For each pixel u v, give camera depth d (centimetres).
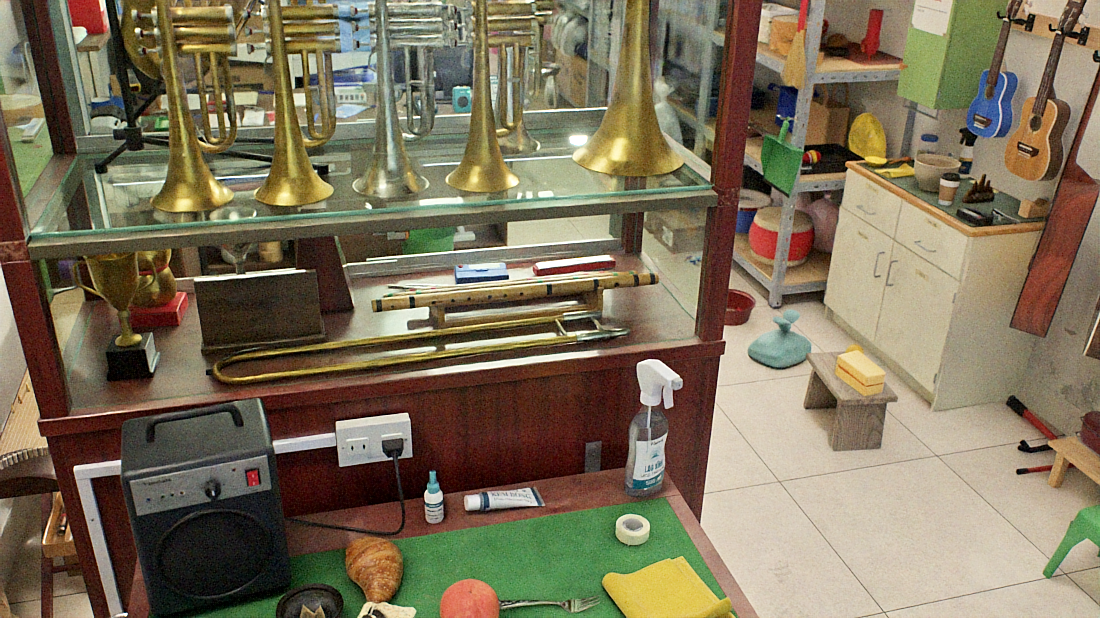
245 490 129.5
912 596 257.7
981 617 251.0
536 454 169.2
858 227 375.1
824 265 433.1
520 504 158.9
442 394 158.3
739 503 292.9
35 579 255.5
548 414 166.0
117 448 146.6
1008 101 331.2
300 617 134.3
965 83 347.5
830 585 260.9
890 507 292.7
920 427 334.1
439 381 156.5
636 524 154.7
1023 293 291.3
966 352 335.1
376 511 157.9
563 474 172.9
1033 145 316.2
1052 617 251.5
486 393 160.5
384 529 153.8
